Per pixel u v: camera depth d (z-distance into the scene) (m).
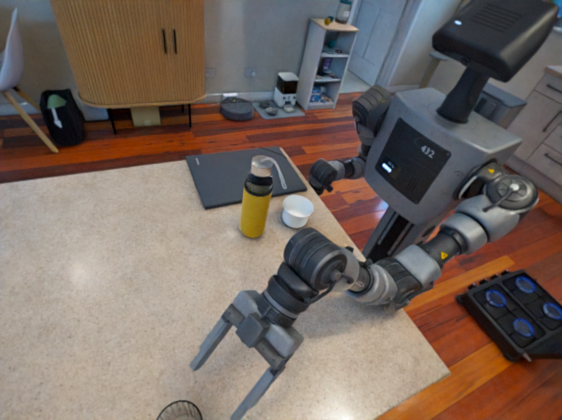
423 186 0.786
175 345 0.586
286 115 3.167
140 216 0.790
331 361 0.613
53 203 0.774
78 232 0.726
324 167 0.978
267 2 2.666
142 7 1.959
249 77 3.087
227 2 2.537
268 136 2.837
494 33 0.569
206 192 0.872
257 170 0.644
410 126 0.765
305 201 0.852
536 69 3.043
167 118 2.773
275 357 0.409
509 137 0.720
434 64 3.710
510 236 2.398
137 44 2.091
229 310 0.449
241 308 0.442
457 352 1.647
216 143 2.626
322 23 2.839
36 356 0.537
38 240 0.695
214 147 2.581
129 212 0.793
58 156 2.200
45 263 0.659
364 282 0.529
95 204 0.793
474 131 0.711
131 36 2.044
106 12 1.901
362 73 4.194
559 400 1.555
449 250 0.654
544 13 0.540
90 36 1.953
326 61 3.235
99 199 0.807
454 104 0.711
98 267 0.673
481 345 1.699
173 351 0.578
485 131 0.721
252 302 0.438
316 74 3.187
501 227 0.638
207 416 0.516
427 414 1.410
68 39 1.975
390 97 0.864
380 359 0.632
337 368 0.605
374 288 0.547
